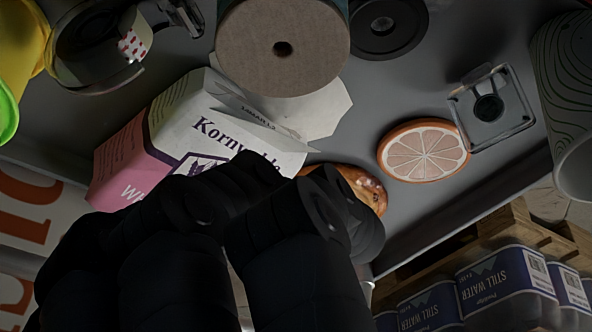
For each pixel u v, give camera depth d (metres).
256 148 0.449
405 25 0.396
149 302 0.086
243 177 0.117
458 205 0.568
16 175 0.632
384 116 0.477
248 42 0.309
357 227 0.110
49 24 0.408
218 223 0.101
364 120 0.481
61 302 0.100
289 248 0.080
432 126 0.475
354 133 0.493
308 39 0.307
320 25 0.301
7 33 0.368
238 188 0.113
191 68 0.438
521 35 0.417
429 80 0.448
